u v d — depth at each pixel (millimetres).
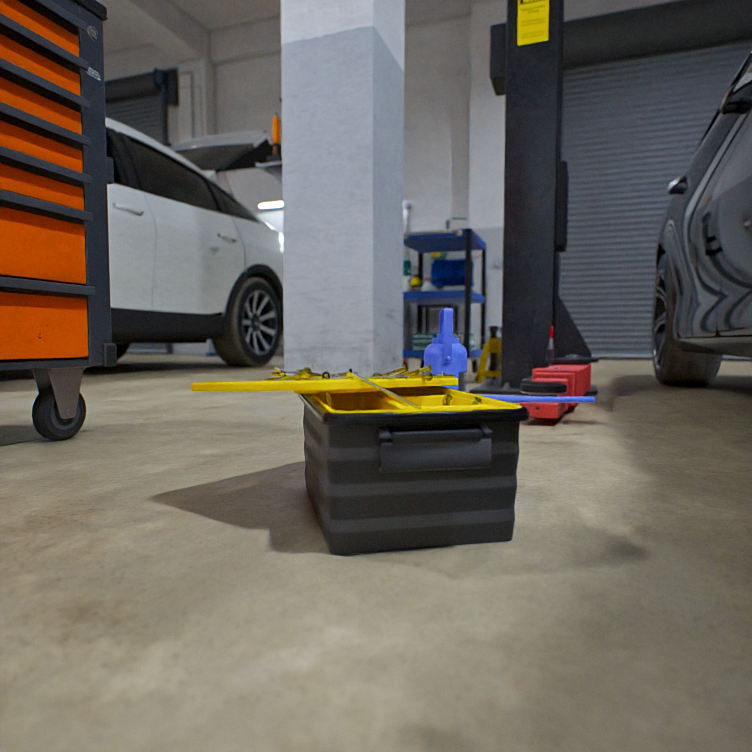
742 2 5887
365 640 415
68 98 1137
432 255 7093
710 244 1843
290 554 582
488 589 501
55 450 1131
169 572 536
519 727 322
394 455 551
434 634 424
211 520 692
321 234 2664
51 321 1138
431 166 7451
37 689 356
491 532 614
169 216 3710
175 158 4101
